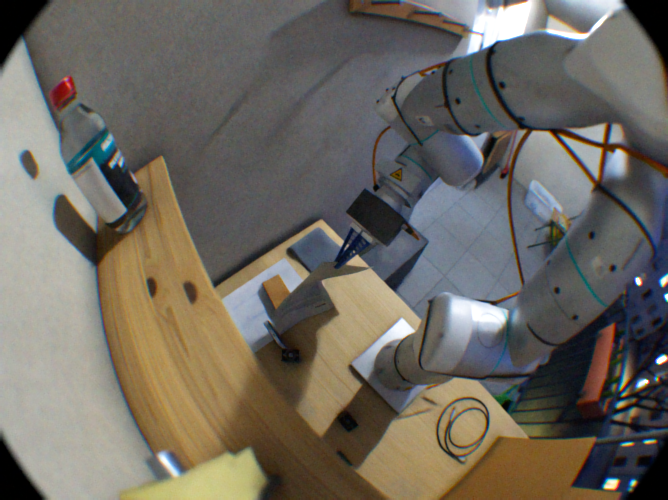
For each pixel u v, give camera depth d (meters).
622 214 0.075
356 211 0.514
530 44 0.080
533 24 0.647
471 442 0.474
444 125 0.259
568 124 0.106
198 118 0.358
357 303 0.729
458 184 0.388
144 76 0.212
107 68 0.140
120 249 0.230
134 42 0.144
